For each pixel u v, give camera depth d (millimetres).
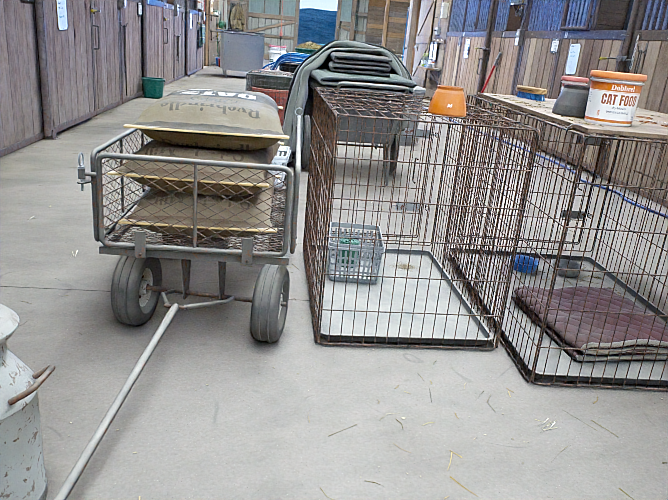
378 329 2123
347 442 1538
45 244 2653
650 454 1603
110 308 2127
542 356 2041
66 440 1450
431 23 11725
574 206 4248
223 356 1885
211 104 1745
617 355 2048
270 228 1783
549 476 1483
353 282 2506
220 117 1726
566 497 1417
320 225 2057
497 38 8201
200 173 1736
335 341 2044
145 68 8107
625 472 1523
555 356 2049
